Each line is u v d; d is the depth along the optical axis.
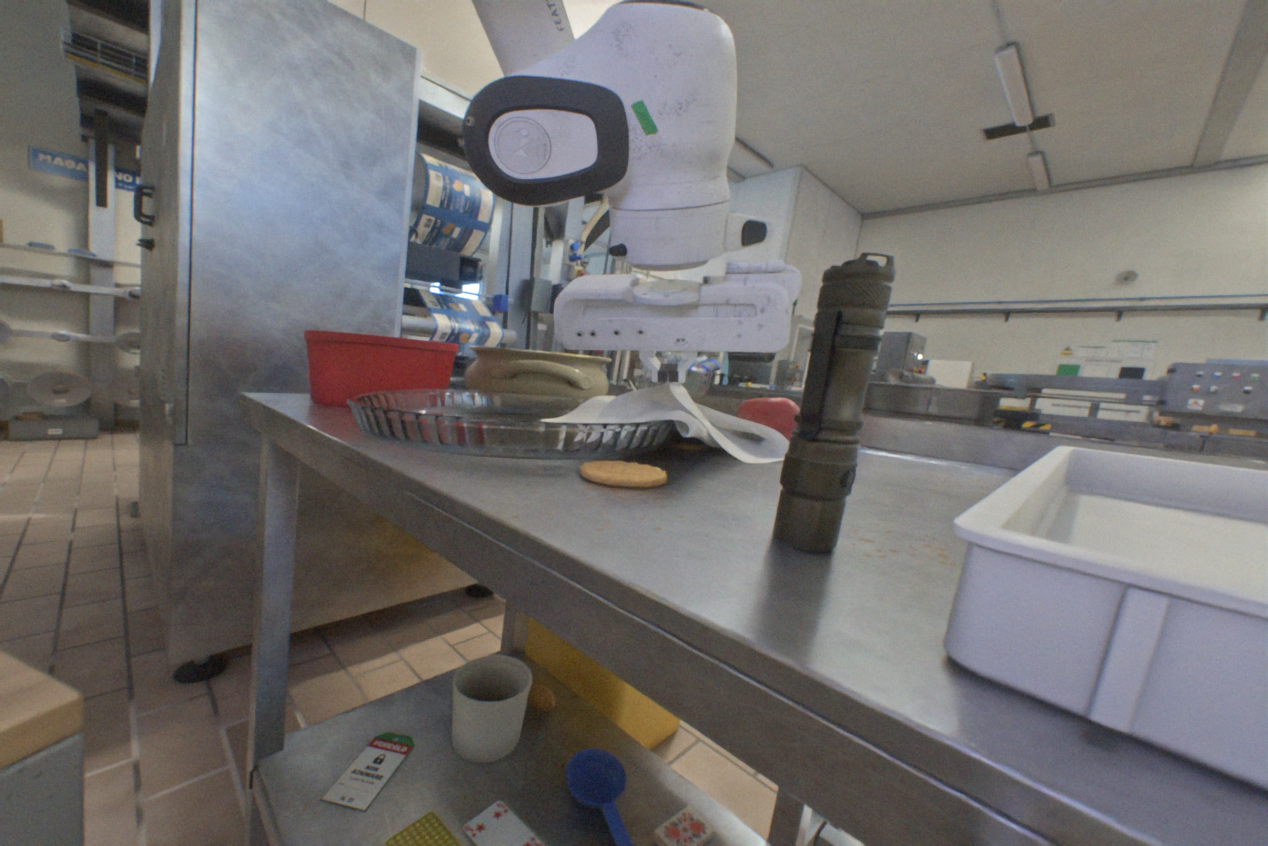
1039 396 3.939
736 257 7.985
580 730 0.751
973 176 7.127
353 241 1.059
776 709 0.121
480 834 0.572
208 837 0.780
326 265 1.033
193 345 0.911
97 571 1.594
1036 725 0.103
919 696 0.109
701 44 0.278
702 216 0.340
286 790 0.607
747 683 0.126
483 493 0.243
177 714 1.026
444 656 1.303
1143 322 6.635
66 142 3.464
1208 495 0.345
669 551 0.185
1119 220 6.791
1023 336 7.502
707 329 0.417
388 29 2.381
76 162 3.512
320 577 1.149
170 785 0.864
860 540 0.220
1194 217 6.324
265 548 0.604
